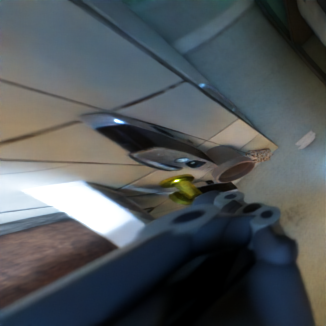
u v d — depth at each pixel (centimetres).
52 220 28.3
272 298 5.1
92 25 17.3
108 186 29.5
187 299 7.5
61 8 16.4
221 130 33.0
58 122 20.8
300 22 64.5
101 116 20.7
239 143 41.2
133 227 25.4
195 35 69.2
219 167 31.9
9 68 17.6
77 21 17.0
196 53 69.8
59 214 29.1
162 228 6.5
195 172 38.7
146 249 5.7
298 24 64.3
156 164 23.1
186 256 6.5
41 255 25.9
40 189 25.2
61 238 27.0
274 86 69.7
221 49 70.7
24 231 27.0
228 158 33.8
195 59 69.5
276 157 64.9
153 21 69.1
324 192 63.5
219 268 7.9
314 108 69.1
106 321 5.1
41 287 25.2
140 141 20.4
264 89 69.3
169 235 6.2
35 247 26.1
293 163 64.8
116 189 30.8
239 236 7.2
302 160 65.2
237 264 7.8
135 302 5.6
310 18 57.2
